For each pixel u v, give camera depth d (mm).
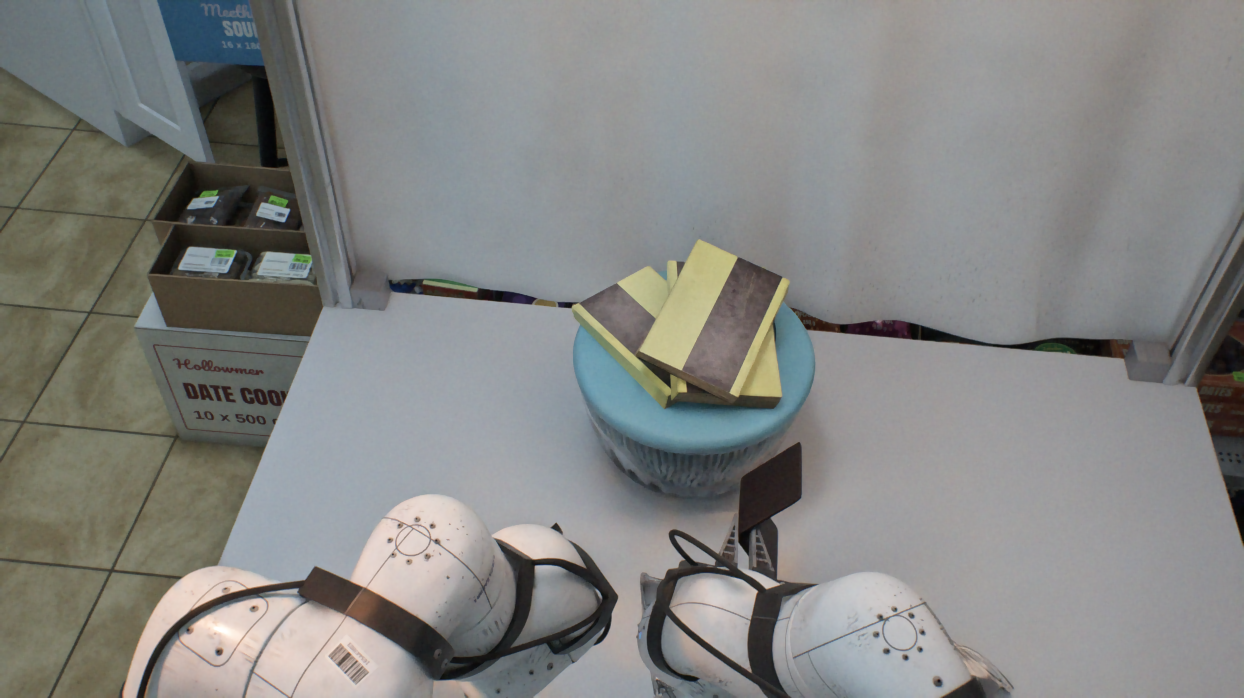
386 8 1272
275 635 658
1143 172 1318
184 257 2049
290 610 673
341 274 1476
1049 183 1312
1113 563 1276
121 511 2199
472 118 1342
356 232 1499
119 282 2612
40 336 2498
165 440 2314
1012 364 1472
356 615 656
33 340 2490
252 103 3072
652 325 1194
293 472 1342
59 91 3003
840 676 687
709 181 1374
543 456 1363
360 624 656
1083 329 1493
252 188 2251
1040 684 1178
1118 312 1470
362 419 1397
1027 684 1178
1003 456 1373
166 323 2074
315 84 1305
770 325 1234
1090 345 1962
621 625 1215
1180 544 1294
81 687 1961
